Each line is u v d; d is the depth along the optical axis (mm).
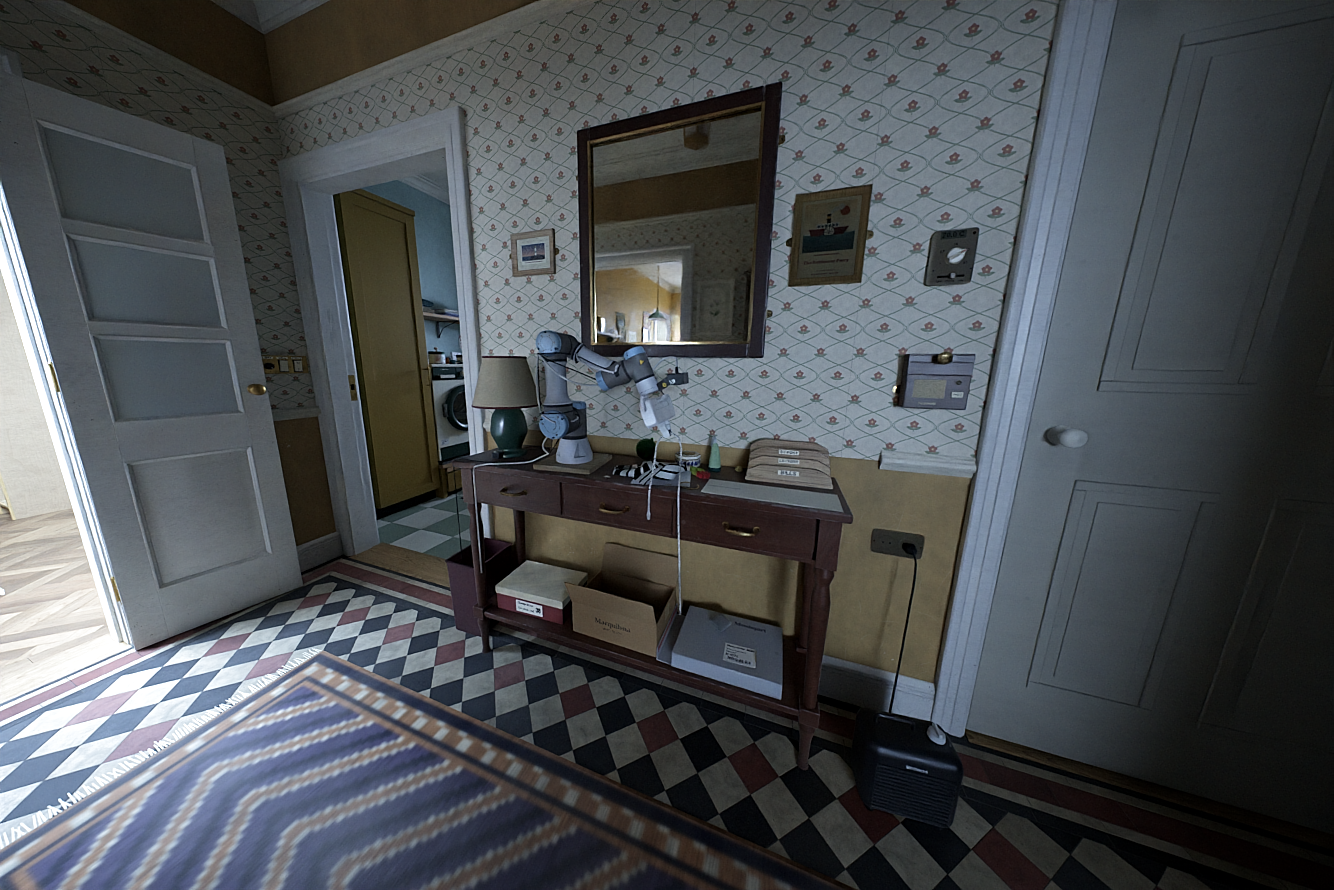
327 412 2026
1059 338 937
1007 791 1012
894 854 878
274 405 1866
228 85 1618
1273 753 929
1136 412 911
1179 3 781
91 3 1310
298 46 1669
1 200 1187
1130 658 994
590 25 1205
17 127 1150
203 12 1553
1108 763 1055
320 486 2083
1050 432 972
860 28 967
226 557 1641
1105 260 885
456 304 3828
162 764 1050
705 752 1104
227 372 1590
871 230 1033
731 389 1246
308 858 856
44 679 1324
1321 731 889
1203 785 988
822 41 1000
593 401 1442
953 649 1117
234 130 1663
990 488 1024
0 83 1122
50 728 1153
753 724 1192
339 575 1990
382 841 887
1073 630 1027
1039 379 965
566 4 1208
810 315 1123
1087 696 1039
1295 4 731
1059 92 842
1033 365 944
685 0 1098
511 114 1357
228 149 1650
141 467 1424
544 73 1287
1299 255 782
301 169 1765
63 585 1875
